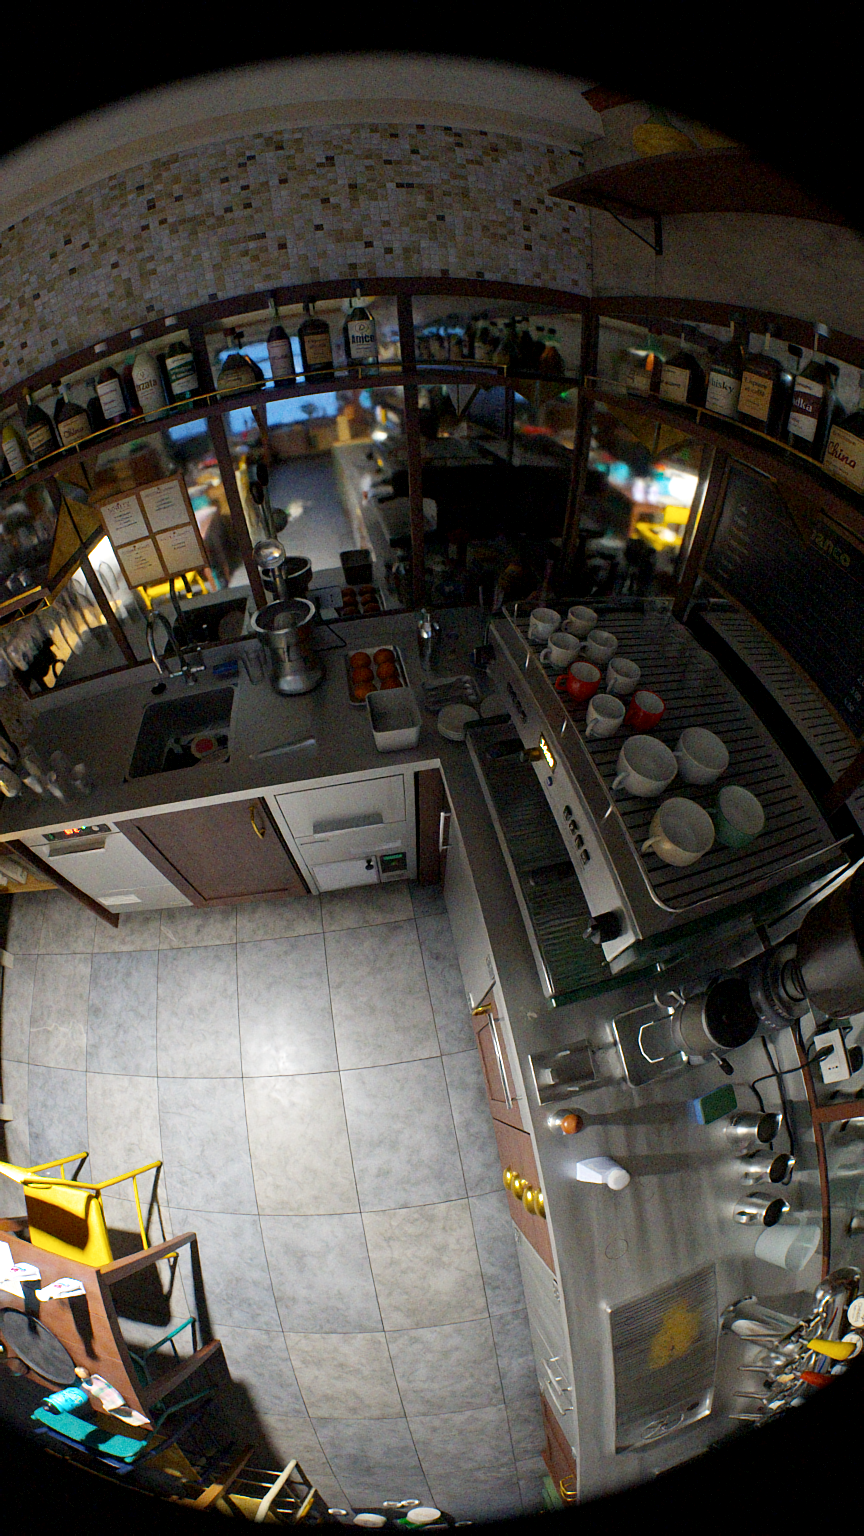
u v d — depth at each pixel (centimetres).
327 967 182.7
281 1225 117.5
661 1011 80.3
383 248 58.3
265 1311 90.9
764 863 53.7
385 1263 106.8
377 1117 144.6
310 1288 99.5
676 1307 35.7
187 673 153.4
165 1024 168.8
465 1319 87.1
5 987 175.5
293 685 145.5
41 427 71.0
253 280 62.1
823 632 52.1
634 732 70.7
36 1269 48.8
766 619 65.9
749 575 66.7
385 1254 109.4
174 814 134.2
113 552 118.0
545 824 98.9
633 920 52.8
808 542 48.5
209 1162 133.0
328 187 38.8
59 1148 128.6
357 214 48.0
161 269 51.7
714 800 55.7
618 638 86.4
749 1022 52.2
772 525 55.5
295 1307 93.2
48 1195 84.3
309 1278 102.5
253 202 39.7
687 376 48.5
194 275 56.4
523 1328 80.3
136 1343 67.4
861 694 46.5
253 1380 63.5
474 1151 133.4
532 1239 80.0
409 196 43.0
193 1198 122.6
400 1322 88.3
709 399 46.5
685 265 33.8
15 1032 161.3
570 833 69.7
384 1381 66.7
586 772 66.5
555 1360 46.1
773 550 57.8
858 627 43.7
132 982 180.2
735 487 60.7
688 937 49.1
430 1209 120.4
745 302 29.3
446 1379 65.8
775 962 52.9
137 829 137.5
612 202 27.1
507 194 40.0
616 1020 81.0
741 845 52.7
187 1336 76.6
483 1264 103.2
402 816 155.9
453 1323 86.4
